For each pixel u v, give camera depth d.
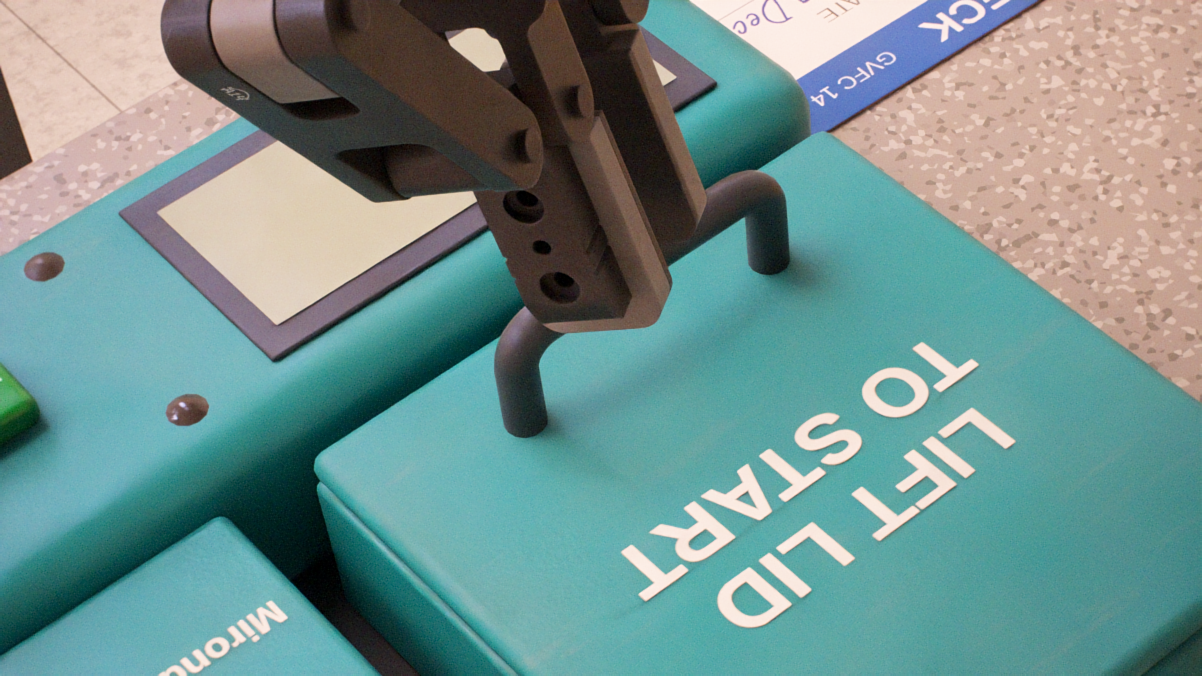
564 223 0.410
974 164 0.696
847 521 0.533
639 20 0.422
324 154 0.376
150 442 0.556
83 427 0.560
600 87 0.426
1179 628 0.512
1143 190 0.685
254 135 0.612
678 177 0.435
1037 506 0.532
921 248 0.580
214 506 0.557
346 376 0.568
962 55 0.723
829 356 0.562
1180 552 0.522
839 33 0.731
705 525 0.535
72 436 0.559
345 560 0.574
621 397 0.559
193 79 0.352
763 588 0.524
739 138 0.608
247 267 0.584
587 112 0.400
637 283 0.424
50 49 2.156
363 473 0.551
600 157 0.409
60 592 0.543
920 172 0.696
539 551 0.535
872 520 0.533
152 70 2.130
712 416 0.554
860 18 0.735
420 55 0.359
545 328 0.538
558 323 0.435
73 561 0.543
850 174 0.596
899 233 0.583
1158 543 0.524
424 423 0.559
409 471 0.551
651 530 0.536
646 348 0.568
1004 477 0.537
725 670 0.512
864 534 0.531
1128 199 0.683
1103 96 0.709
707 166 0.604
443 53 0.365
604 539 0.535
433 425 0.558
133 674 0.532
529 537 0.537
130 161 0.723
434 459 0.552
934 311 0.568
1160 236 0.674
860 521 0.533
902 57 0.723
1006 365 0.556
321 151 0.375
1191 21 0.725
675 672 0.513
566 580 0.529
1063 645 0.510
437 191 0.389
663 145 0.431
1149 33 0.723
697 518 0.536
